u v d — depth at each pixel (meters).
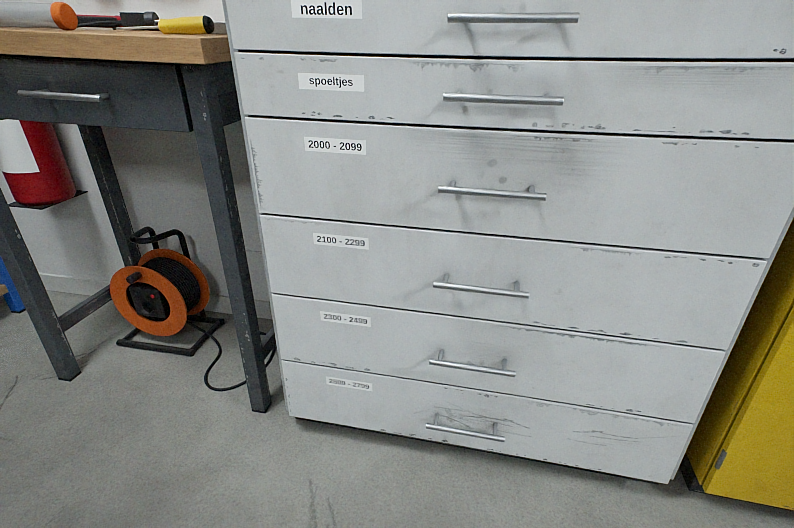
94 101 0.836
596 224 0.743
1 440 1.144
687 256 0.738
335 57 0.705
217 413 1.218
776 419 0.846
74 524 0.957
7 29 0.826
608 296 0.799
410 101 0.712
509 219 0.769
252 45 0.723
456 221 0.791
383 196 0.797
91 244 1.621
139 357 1.417
